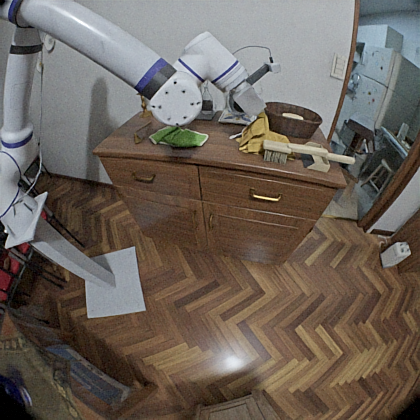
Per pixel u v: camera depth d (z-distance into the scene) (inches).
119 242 49.82
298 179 19.58
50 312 30.04
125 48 7.86
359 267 39.57
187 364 27.38
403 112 37.98
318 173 19.03
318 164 18.72
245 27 19.17
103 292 38.05
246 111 17.13
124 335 31.03
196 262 45.92
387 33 25.63
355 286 35.91
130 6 16.57
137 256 46.87
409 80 26.49
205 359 28.40
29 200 16.06
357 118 39.09
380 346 20.21
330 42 16.37
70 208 59.60
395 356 14.79
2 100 32.43
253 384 23.05
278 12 15.47
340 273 39.70
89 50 6.92
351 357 21.86
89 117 40.35
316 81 22.90
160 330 33.12
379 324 25.29
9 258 22.64
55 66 26.19
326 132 29.57
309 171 19.27
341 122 85.98
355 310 31.07
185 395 21.27
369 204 55.84
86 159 56.28
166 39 22.83
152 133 26.67
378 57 32.98
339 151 56.13
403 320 21.98
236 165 20.56
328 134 29.71
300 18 15.09
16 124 10.86
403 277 32.09
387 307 27.81
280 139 21.66
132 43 7.99
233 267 44.64
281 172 19.53
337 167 19.90
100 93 33.75
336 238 47.66
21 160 14.25
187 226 35.82
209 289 40.77
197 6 17.10
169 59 26.16
